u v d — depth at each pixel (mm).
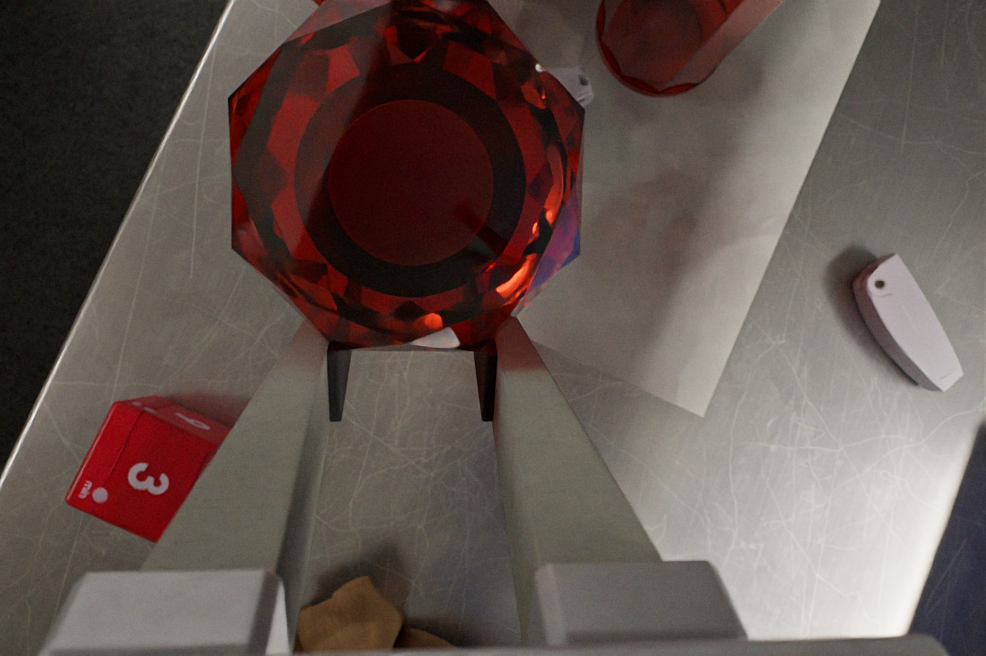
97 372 458
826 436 495
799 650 64
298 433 105
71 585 454
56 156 1325
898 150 504
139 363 460
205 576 77
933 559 499
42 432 454
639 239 487
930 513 499
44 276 1319
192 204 465
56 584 453
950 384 479
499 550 475
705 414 488
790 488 492
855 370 497
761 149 495
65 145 1327
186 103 466
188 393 462
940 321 503
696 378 488
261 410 109
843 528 494
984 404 504
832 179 499
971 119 508
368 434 470
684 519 486
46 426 455
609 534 90
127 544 457
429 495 472
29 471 453
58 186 1324
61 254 1322
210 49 468
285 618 82
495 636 474
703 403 488
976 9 511
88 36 1335
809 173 498
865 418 497
